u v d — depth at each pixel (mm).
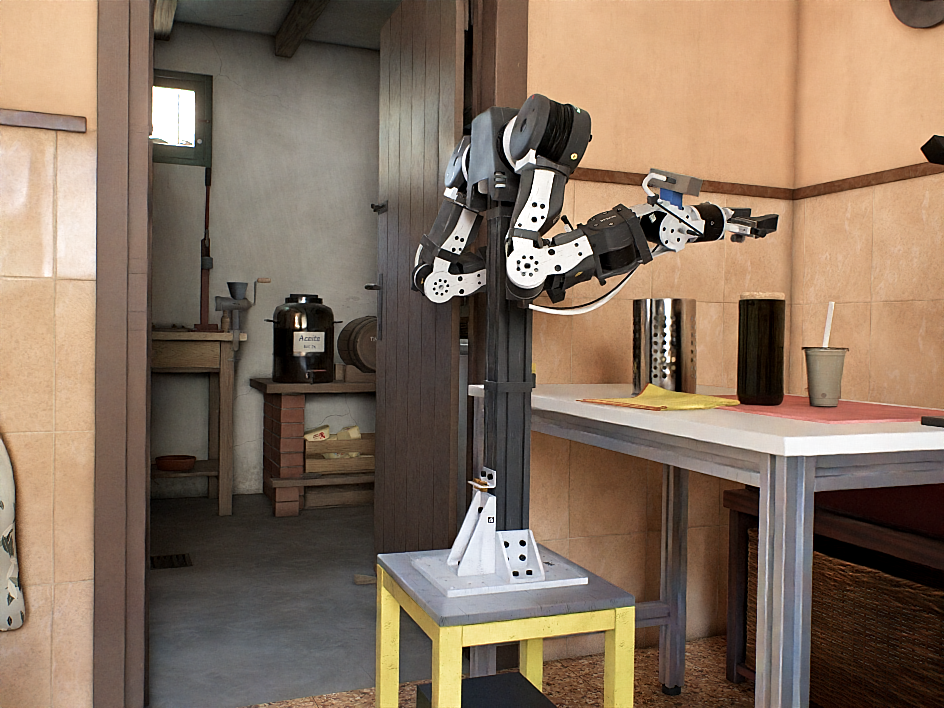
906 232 2253
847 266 2432
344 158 4826
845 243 2439
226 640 2455
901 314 2266
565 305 2331
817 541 2319
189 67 4497
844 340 2441
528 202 1249
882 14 2328
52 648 1866
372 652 2380
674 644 2121
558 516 2339
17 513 1833
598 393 1735
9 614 1754
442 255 1581
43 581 1856
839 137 2462
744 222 1281
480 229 2309
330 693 2106
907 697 1739
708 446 1166
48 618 1861
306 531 3808
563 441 2339
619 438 1397
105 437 1885
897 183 2280
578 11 2325
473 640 1254
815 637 1964
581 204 2343
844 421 1188
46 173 1839
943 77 2156
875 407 1430
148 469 2009
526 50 2254
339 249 4828
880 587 1799
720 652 2421
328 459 4313
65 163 1852
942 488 1676
